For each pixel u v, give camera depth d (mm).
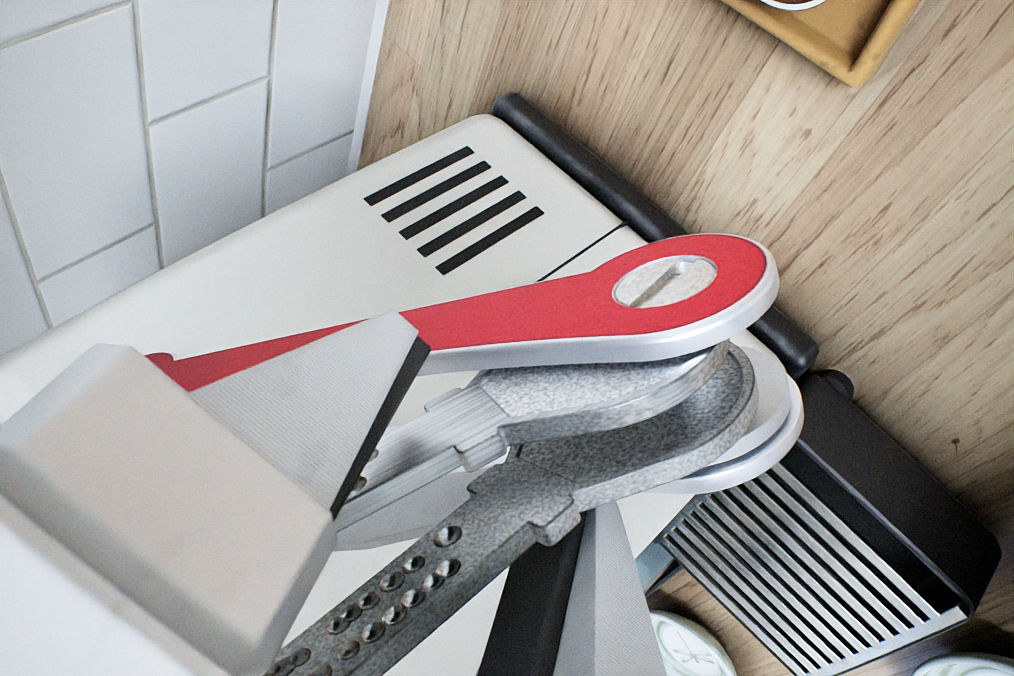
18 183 341
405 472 69
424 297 301
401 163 340
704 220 358
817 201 312
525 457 75
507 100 382
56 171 354
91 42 316
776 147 313
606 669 56
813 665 377
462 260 315
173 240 460
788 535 345
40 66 305
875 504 307
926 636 317
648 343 69
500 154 357
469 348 79
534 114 380
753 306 69
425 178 338
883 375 329
